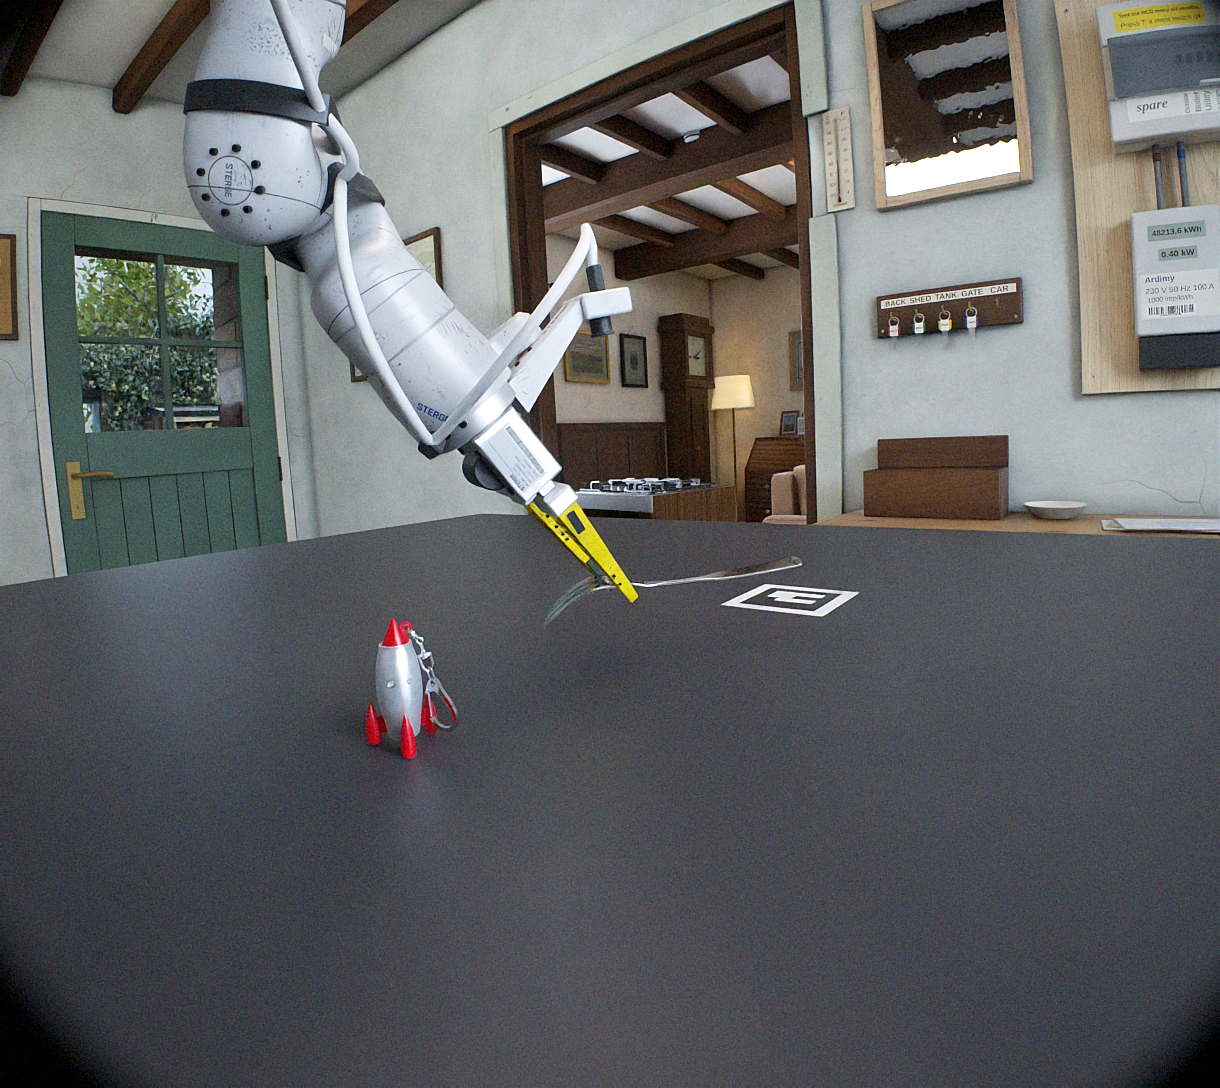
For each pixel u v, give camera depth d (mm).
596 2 1735
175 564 1075
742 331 5949
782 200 4052
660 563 872
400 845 267
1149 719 332
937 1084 146
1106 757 299
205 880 241
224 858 256
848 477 1487
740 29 1500
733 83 2620
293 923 218
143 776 327
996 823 257
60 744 364
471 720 394
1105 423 1175
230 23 299
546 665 488
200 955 199
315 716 408
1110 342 1138
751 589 697
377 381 396
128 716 410
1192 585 595
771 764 323
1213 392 1060
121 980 184
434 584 810
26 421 2069
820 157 1437
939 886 223
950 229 1294
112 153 2216
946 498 1236
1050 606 565
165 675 494
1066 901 206
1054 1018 160
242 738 376
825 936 204
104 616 704
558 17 1817
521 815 288
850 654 477
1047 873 222
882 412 1425
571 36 1797
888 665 450
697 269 5676
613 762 334
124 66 2052
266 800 304
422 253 2280
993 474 1181
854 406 1459
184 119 2403
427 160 2228
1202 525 942
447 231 2204
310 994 185
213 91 306
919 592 646
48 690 459
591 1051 166
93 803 296
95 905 220
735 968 194
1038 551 814
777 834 264
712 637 536
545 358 441
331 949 206
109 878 238
